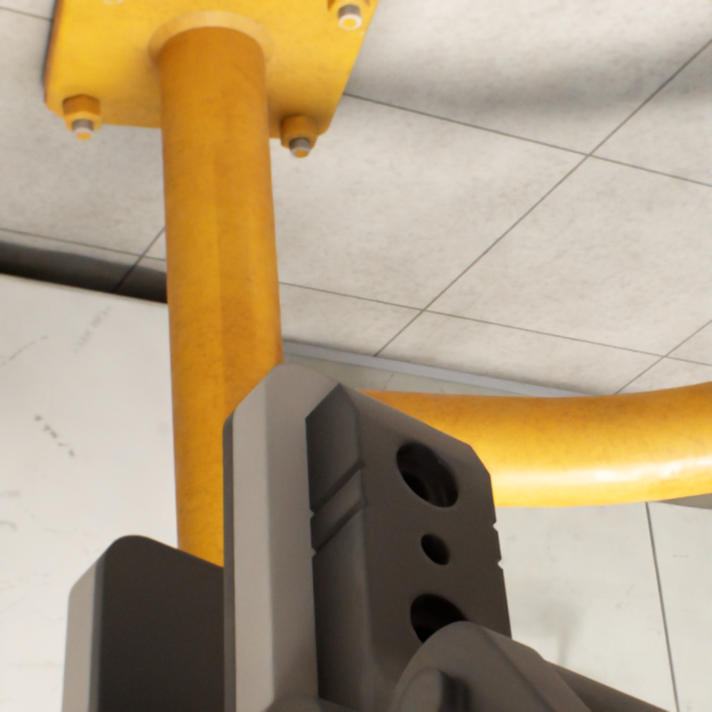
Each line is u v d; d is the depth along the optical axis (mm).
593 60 1637
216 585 189
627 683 1993
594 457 1416
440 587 155
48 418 1720
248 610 154
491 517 165
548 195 1821
